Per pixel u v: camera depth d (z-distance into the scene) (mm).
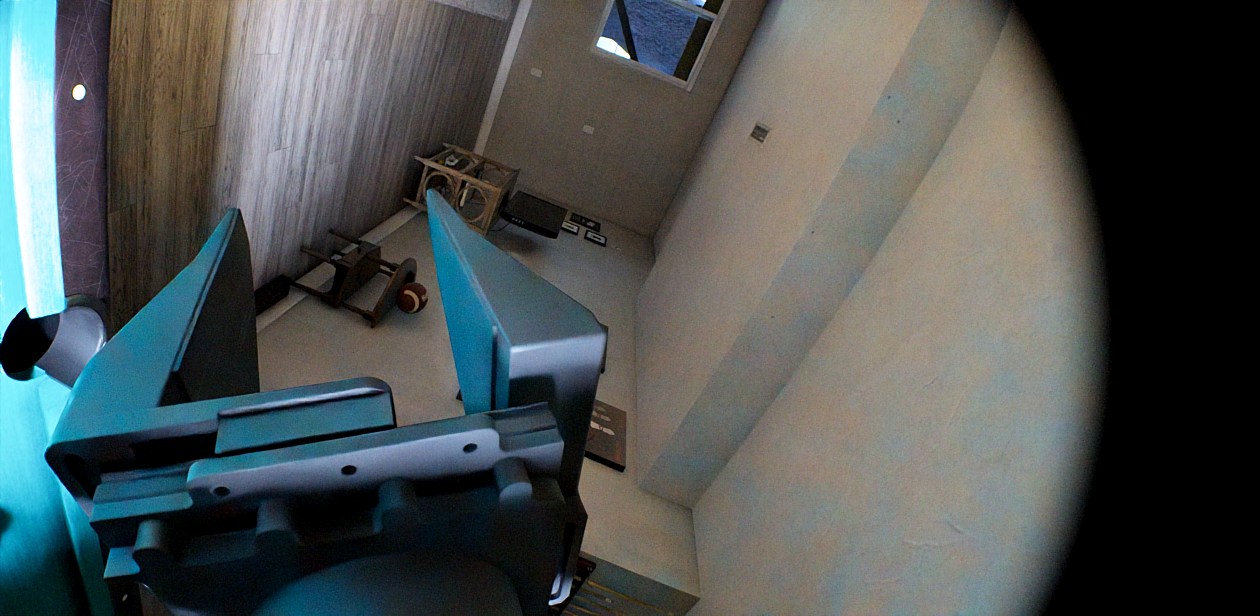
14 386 568
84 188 524
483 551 101
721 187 3175
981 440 1101
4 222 483
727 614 1842
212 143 1864
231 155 2002
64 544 750
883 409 1491
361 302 3078
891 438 1410
